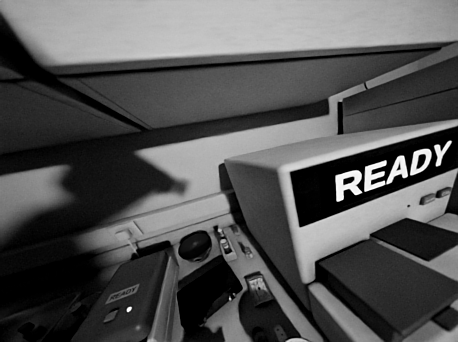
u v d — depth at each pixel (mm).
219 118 451
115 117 271
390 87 422
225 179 544
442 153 212
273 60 184
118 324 217
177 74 165
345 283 165
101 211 454
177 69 158
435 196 240
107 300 261
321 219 178
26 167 373
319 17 166
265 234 312
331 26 173
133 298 255
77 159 398
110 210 460
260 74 208
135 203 476
